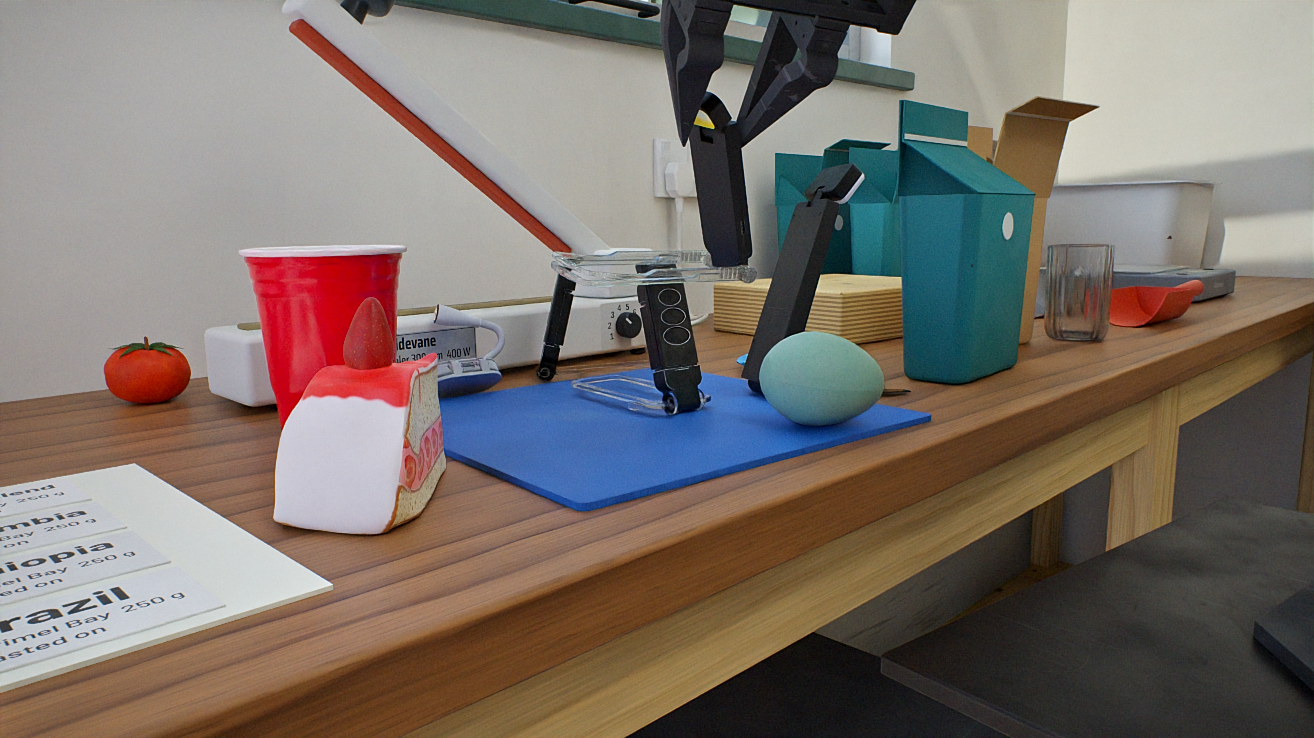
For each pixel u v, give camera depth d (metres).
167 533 0.394
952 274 0.701
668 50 0.474
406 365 0.444
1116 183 1.689
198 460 0.523
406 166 0.929
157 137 0.764
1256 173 1.822
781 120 1.353
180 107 0.774
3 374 0.705
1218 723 0.405
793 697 1.098
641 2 1.208
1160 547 0.617
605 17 1.067
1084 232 1.758
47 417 0.646
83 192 0.730
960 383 0.720
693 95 0.469
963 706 0.435
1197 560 0.593
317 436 0.405
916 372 0.735
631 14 1.198
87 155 0.729
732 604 0.468
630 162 1.147
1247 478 1.902
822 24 0.451
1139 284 1.366
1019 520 2.151
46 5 0.699
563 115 1.064
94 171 0.734
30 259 0.710
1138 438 0.914
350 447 0.398
